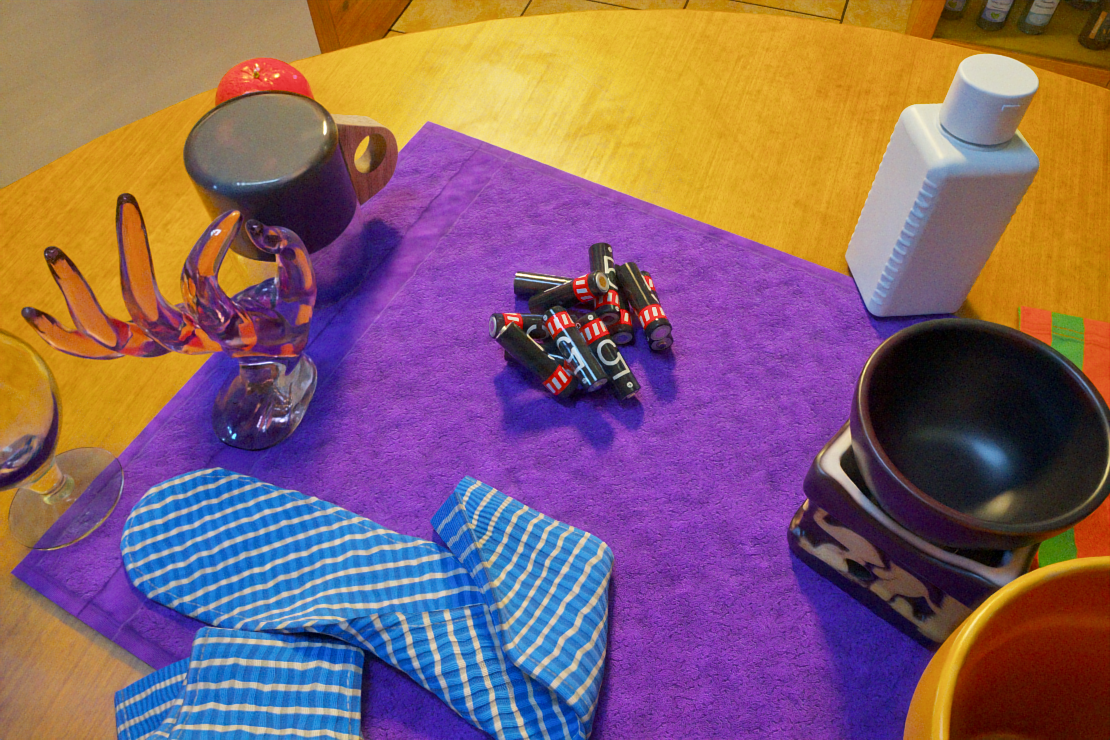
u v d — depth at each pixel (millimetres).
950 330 356
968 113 406
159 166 587
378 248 535
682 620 403
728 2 1902
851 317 496
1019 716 353
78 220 561
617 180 568
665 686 387
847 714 378
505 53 644
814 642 396
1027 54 1606
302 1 914
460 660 377
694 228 537
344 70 638
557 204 552
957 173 413
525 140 591
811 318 497
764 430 457
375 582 411
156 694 388
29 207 569
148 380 490
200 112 617
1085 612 300
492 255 530
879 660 390
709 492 438
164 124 611
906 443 378
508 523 422
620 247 530
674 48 642
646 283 482
